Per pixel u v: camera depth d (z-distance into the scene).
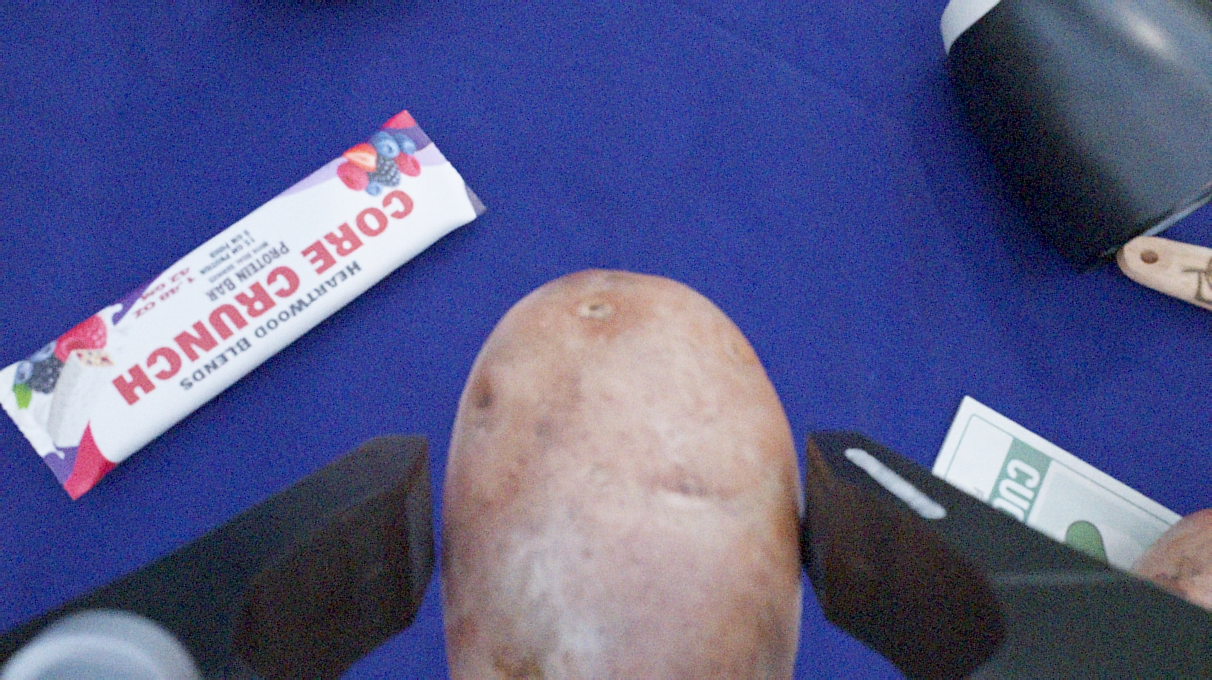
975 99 0.314
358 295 0.301
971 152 0.345
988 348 0.327
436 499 0.289
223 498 0.281
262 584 0.116
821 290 0.324
